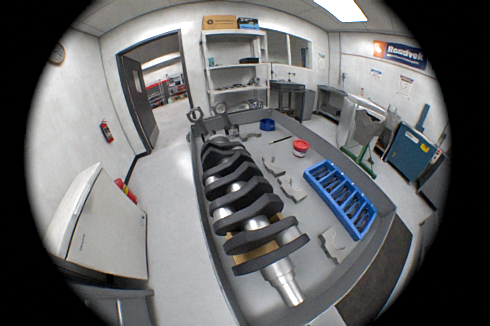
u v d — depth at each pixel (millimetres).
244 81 1972
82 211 253
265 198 193
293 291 89
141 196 1289
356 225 214
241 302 134
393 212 132
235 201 229
